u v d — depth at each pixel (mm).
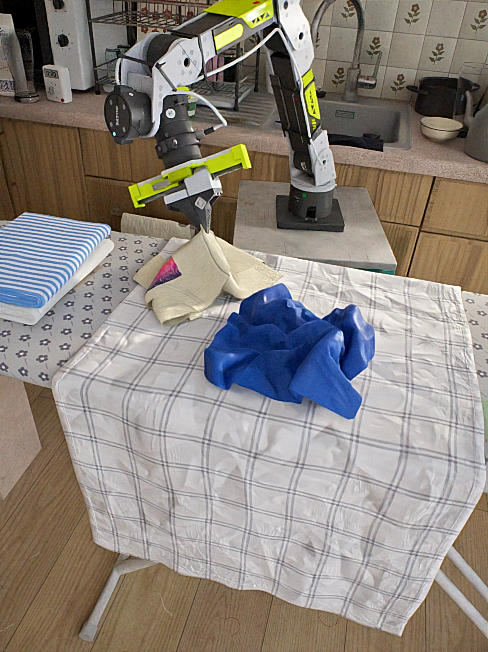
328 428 588
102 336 704
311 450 578
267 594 1316
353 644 1230
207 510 693
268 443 587
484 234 1364
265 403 618
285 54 886
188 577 1341
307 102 912
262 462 603
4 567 1336
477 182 1295
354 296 815
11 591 1289
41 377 646
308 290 823
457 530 590
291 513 655
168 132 719
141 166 1511
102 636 1217
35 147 1565
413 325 761
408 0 1586
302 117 933
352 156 1318
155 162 1492
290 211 1120
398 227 1416
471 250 1399
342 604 757
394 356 701
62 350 679
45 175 1613
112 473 715
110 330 715
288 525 673
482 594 1041
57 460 1614
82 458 709
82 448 696
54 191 1638
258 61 1671
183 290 764
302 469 595
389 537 624
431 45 1638
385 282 851
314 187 1064
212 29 697
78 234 833
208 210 760
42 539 1403
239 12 722
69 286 776
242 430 591
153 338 707
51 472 1577
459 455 565
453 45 1623
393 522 606
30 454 1589
